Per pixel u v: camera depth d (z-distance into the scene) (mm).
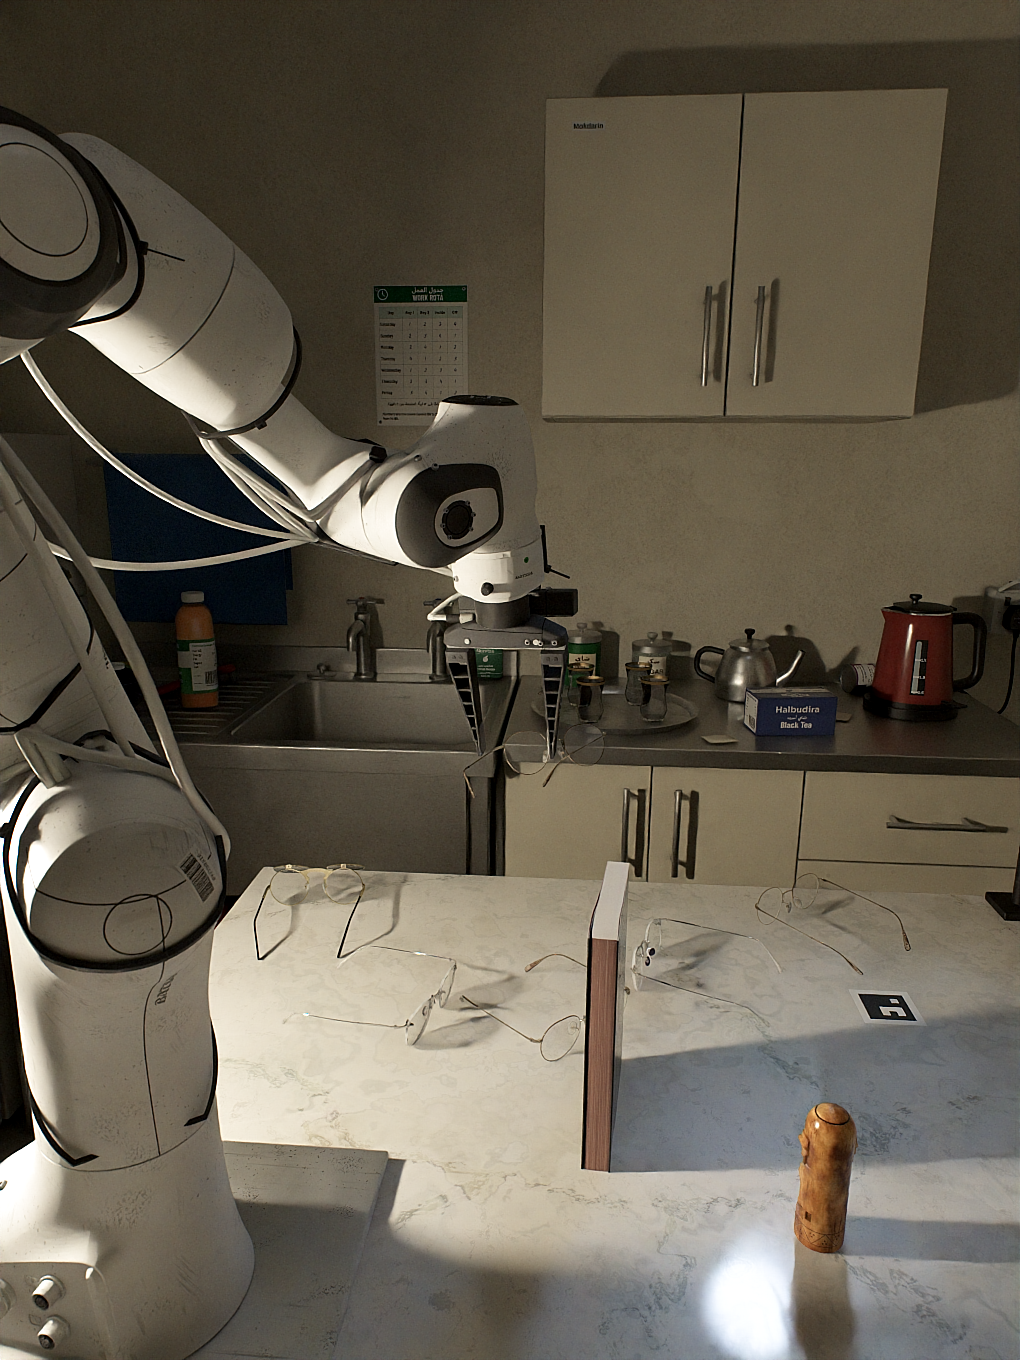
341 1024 953
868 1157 776
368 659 2181
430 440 783
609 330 1738
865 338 1706
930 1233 701
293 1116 821
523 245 1991
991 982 1036
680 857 1741
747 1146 788
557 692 937
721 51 1873
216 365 593
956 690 1900
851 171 1641
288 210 2012
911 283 1677
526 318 2026
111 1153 555
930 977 1045
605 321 1735
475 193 1974
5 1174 616
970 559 2074
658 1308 638
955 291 1945
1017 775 1626
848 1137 659
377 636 2228
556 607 960
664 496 2094
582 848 1753
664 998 1002
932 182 1635
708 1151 782
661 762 1673
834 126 1626
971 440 2013
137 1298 570
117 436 2162
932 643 1825
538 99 1920
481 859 1718
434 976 1042
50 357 2130
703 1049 916
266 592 2106
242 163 1996
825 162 1641
